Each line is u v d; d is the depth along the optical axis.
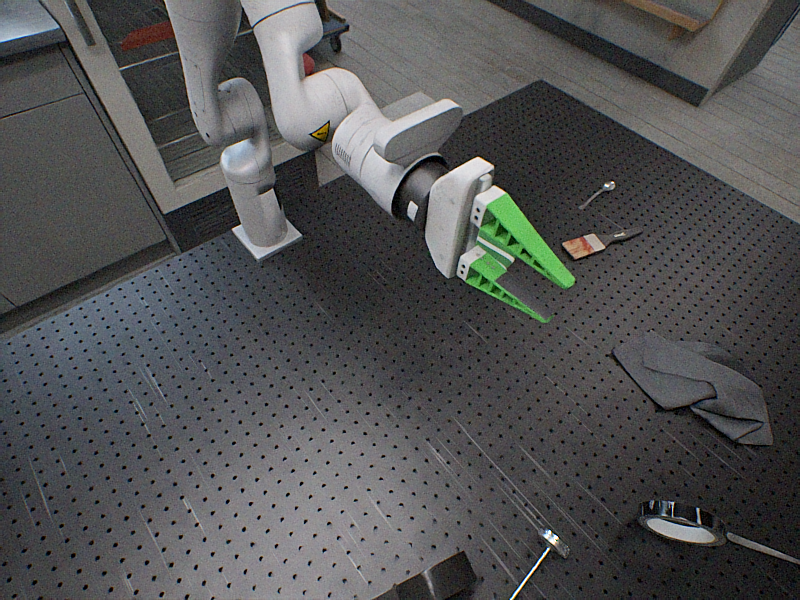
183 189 1.583
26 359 0.792
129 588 0.607
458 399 0.784
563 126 1.274
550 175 1.147
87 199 1.407
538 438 0.750
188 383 0.779
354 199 1.064
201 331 0.840
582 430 0.762
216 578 0.617
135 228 1.581
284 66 0.440
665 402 0.781
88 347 0.811
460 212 0.368
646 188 1.134
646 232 1.043
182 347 0.819
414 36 3.020
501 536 0.663
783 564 0.658
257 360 0.811
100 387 0.768
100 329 0.833
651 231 1.045
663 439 0.759
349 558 0.638
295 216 1.023
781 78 2.908
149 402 0.757
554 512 0.685
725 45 2.410
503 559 0.646
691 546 0.668
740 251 1.021
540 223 1.045
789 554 0.666
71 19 1.081
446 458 0.725
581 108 1.331
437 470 0.713
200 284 0.902
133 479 0.686
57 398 0.754
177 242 1.770
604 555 0.654
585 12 2.884
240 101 0.699
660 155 1.219
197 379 0.784
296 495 0.683
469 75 2.761
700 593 0.632
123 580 0.611
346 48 2.887
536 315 0.378
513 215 0.348
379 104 2.536
